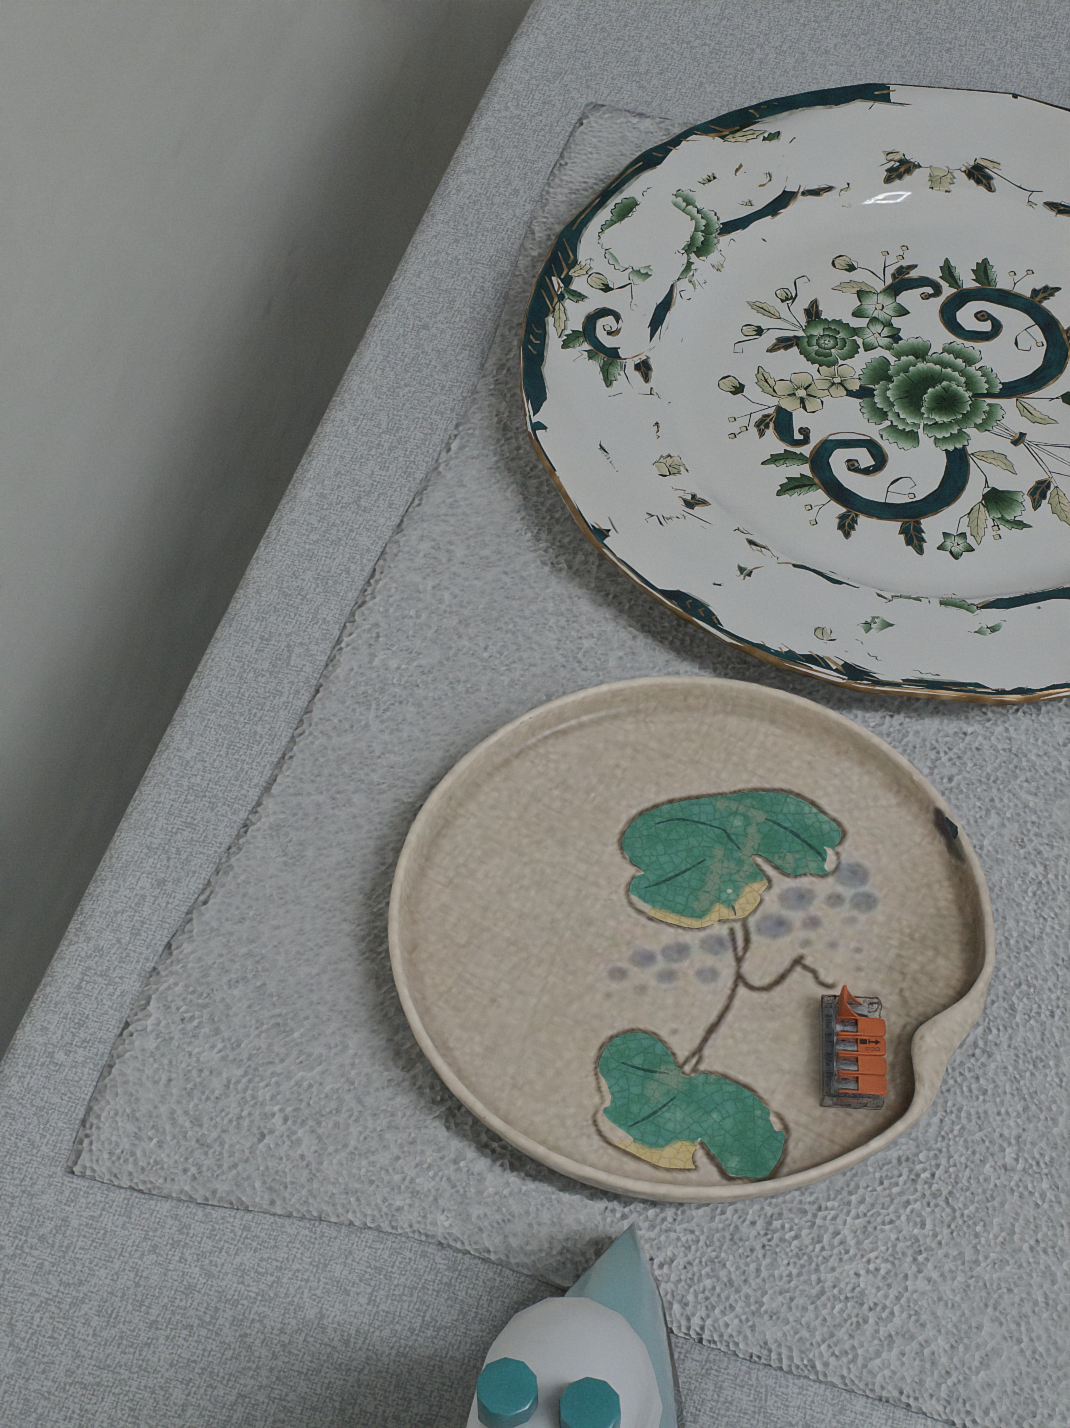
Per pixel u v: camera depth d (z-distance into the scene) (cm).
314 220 103.0
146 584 94.5
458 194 87.8
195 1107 67.0
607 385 80.1
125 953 69.9
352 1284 64.2
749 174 85.8
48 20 74.0
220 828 72.3
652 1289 61.5
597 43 92.6
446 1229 65.0
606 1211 65.4
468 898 69.5
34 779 88.5
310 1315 63.7
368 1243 64.9
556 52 92.2
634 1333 51.6
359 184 107.7
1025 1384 62.7
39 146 75.6
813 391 81.3
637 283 82.8
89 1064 67.8
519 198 87.7
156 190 85.5
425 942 68.6
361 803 72.7
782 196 85.5
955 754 74.0
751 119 86.7
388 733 74.2
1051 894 71.2
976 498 78.7
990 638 74.2
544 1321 50.1
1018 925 70.6
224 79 89.1
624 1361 49.8
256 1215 65.3
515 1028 67.1
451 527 78.8
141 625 95.1
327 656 75.9
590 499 76.6
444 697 75.0
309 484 79.9
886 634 74.2
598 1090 66.1
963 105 87.2
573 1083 66.2
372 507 79.4
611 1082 66.2
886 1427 62.1
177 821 72.4
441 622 76.6
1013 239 85.4
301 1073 67.6
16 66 72.7
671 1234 65.0
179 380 92.4
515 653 76.0
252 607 77.0
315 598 77.2
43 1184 65.8
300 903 70.7
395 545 78.4
